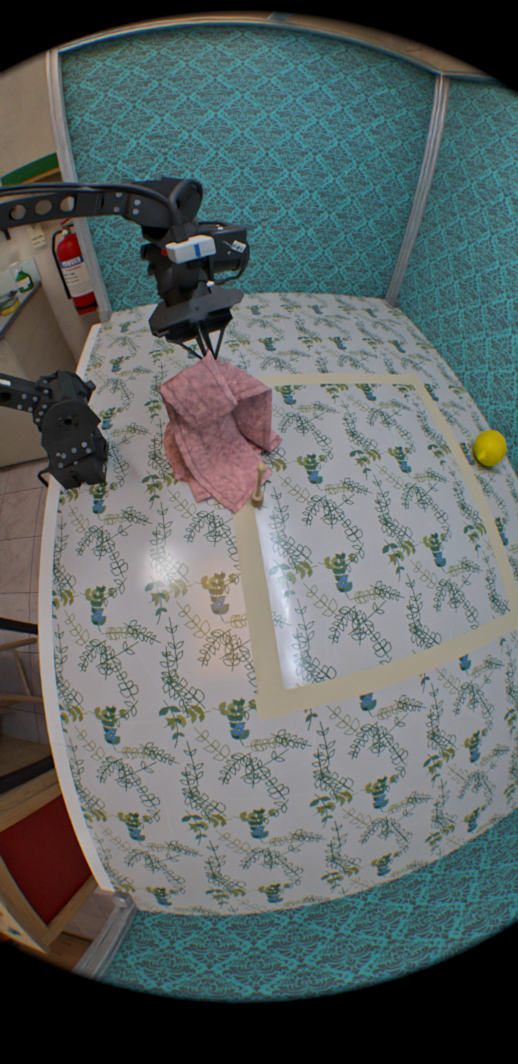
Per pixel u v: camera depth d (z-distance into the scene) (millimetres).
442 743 309
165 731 336
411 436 553
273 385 604
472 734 307
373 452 533
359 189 469
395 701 349
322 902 169
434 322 668
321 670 376
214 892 193
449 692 346
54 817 523
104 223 499
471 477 514
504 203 236
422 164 341
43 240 806
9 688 1030
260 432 477
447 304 589
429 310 669
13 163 378
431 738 315
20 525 1408
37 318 1037
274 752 325
